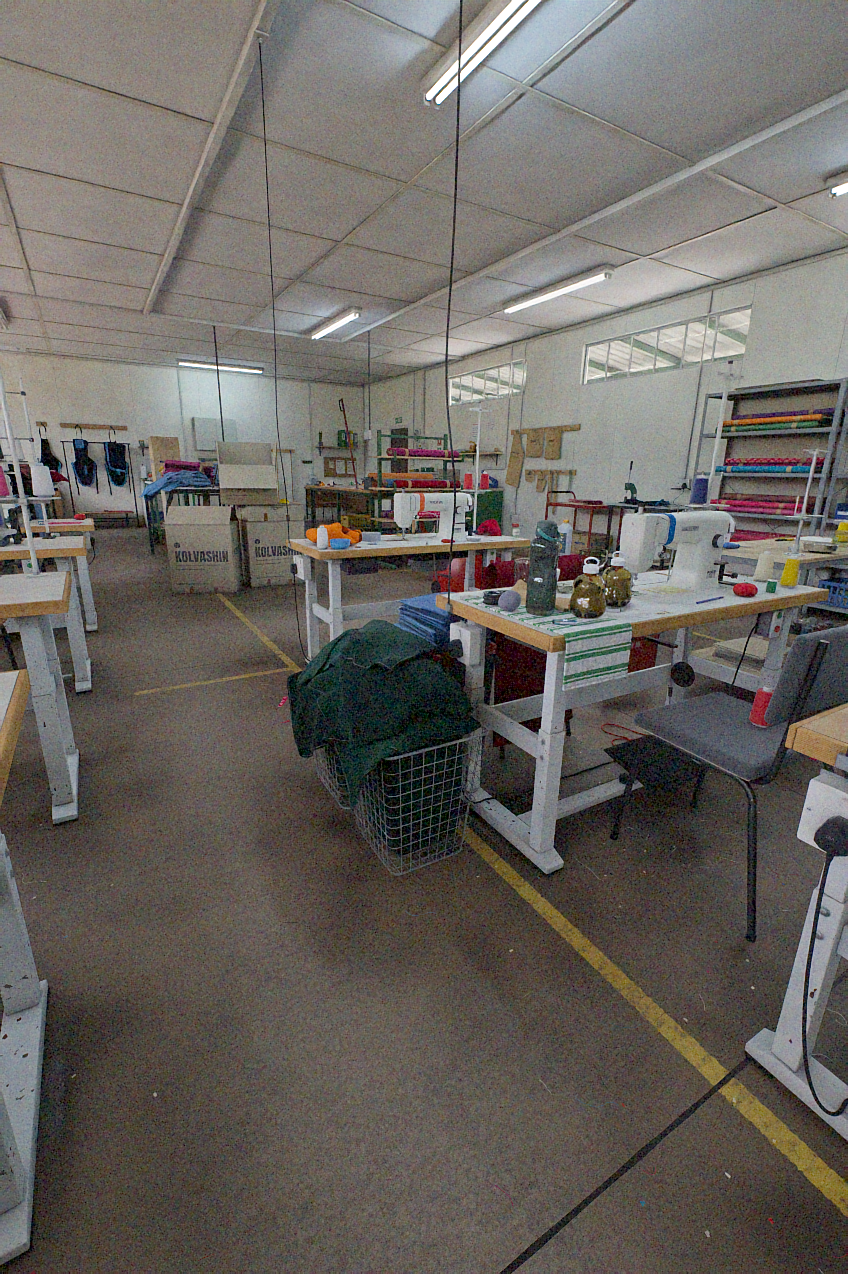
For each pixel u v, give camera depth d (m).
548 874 1.626
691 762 2.123
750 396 5.401
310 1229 0.862
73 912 1.464
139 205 4.134
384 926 1.438
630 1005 1.236
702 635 4.132
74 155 3.483
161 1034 1.153
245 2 2.316
